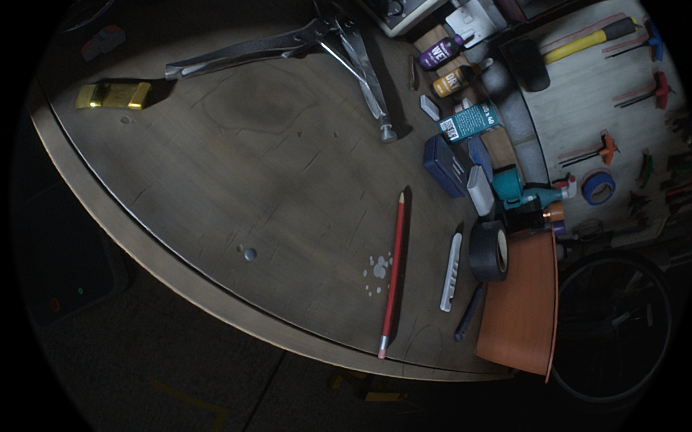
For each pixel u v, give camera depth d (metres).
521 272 0.303
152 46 0.085
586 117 0.280
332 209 0.166
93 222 0.324
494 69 0.368
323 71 0.192
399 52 0.327
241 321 0.105
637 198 0.275
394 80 0.281
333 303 0.148
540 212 0.517
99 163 0.063
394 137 0.212
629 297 0.518
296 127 0.160
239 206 0.121
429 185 0.269
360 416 0.977
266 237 0.129
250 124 0.135
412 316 0.199
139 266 0.548
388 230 0.201
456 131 0.316
